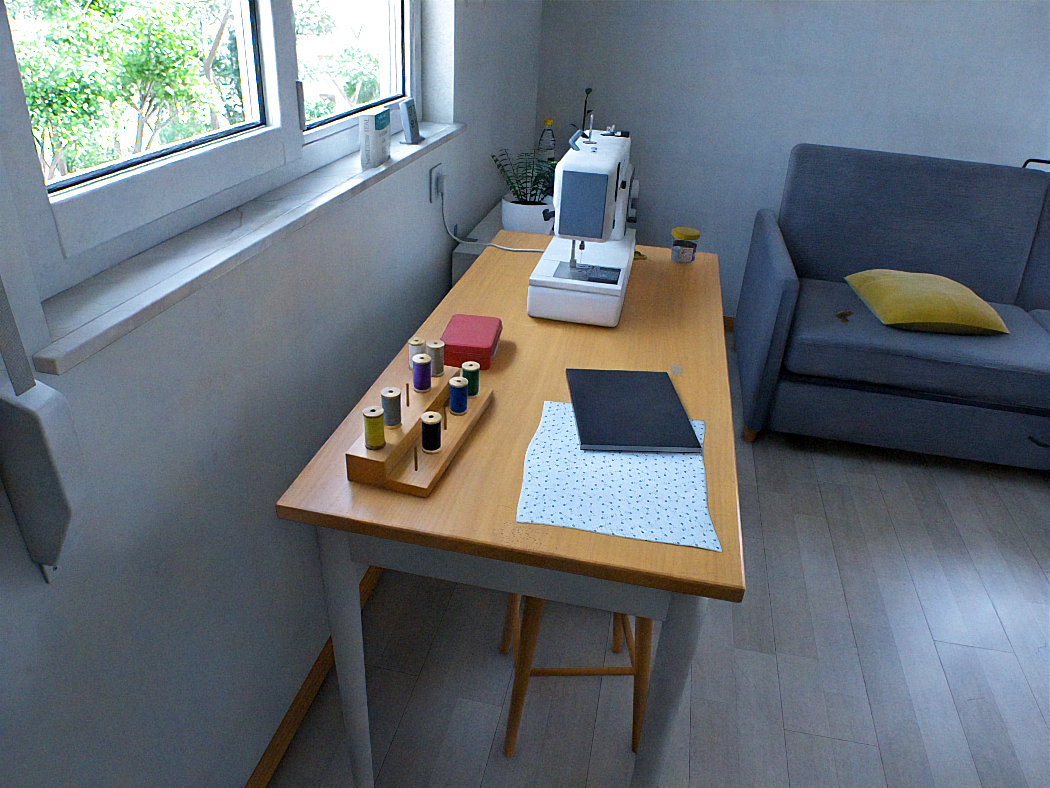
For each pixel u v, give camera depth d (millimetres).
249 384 1092
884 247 2605
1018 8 2452
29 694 731
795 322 2273
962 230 2534
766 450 2402
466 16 1873
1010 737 1465
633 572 812
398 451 935
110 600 843
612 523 878
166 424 906
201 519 1014
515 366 1228
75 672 797
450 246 2049
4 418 622
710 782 1367
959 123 2669
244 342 1061
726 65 2755
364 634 1651
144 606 910
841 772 1391
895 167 2514
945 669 1622
